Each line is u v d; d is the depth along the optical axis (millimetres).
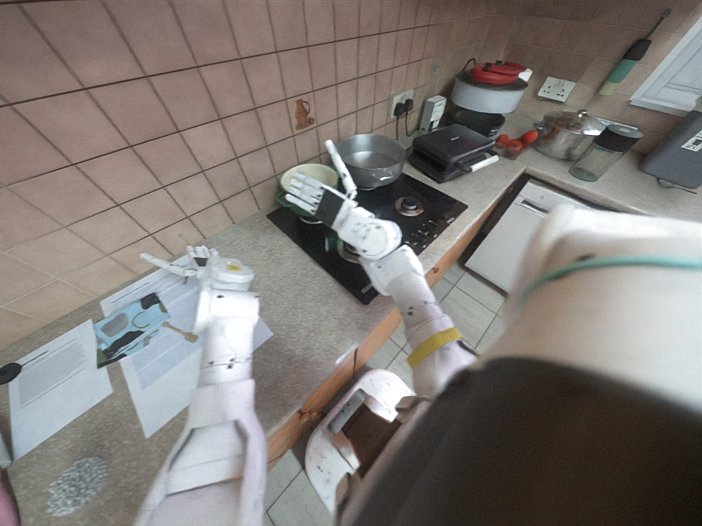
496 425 69
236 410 306
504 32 1137
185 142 537
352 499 278
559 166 1018
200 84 494
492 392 80
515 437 63
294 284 625
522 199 1126
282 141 717
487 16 1101
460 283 1704
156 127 484
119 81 409
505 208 1767
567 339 81
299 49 594
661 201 871
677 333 66
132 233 568
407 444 101
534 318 103
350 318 566
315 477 777
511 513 51
